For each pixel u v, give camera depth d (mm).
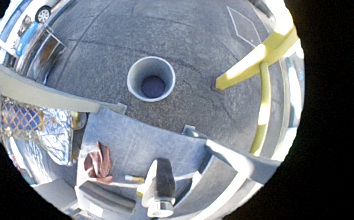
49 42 816
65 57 863
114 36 834
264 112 141
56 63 867
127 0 1061
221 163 406
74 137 588
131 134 303
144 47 753
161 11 892
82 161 272
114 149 289
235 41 697
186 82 637
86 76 741
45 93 125
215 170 394
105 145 295
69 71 788
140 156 274
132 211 111
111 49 790
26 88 77
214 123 527
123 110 614
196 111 572
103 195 168
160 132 296
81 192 133
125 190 218
